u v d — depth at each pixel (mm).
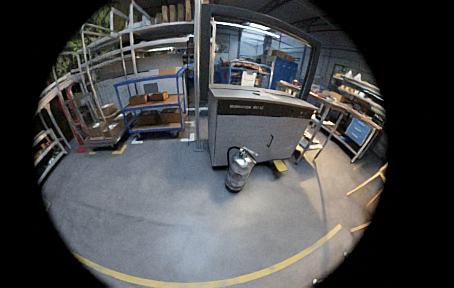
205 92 854
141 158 1270
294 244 550
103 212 668
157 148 1438
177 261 504
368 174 934
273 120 823
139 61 1484
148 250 531
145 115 1493
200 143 1545
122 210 734
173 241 617
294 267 405
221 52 7193
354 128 1121
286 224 697
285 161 1308
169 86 1845
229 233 687
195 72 885
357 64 1622
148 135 1684
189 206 858
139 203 821
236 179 829
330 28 1930
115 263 379
